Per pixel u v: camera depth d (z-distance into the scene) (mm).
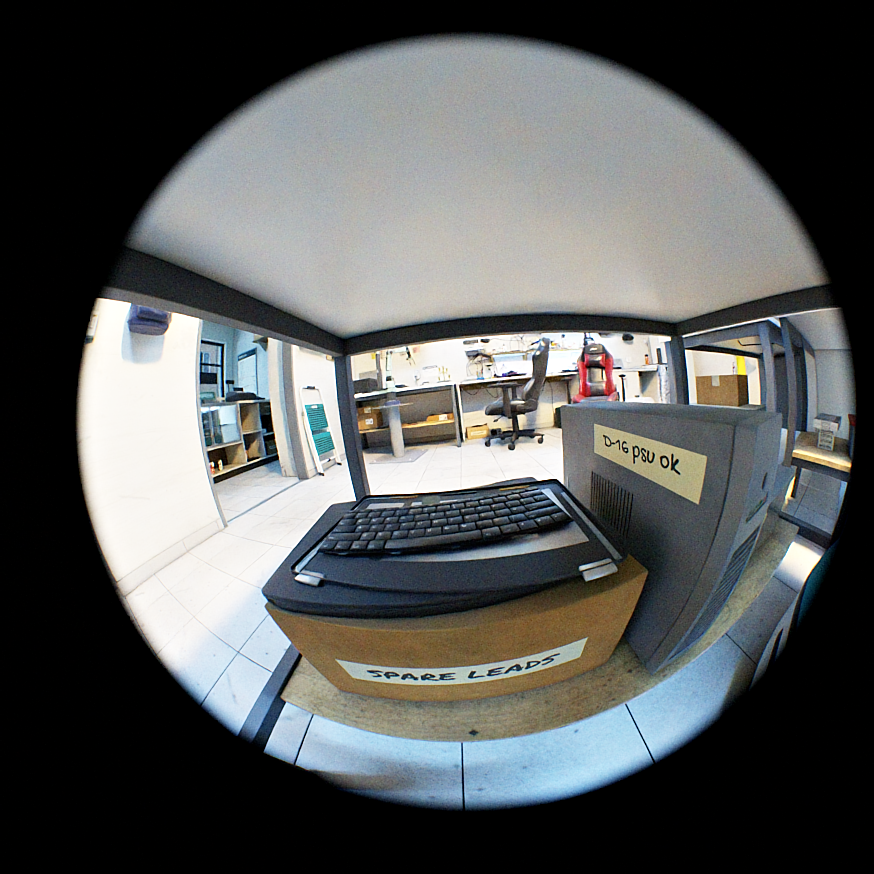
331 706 111
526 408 2241
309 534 251
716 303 356
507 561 193
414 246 258
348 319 469
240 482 1750
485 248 282
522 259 317
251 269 181
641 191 123
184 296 108
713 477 120
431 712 136
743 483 88
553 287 427
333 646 135
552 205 184
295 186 98
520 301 506
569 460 429
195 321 668
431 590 159
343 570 184
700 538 125
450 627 141
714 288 284
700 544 123
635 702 123
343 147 78
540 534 228
